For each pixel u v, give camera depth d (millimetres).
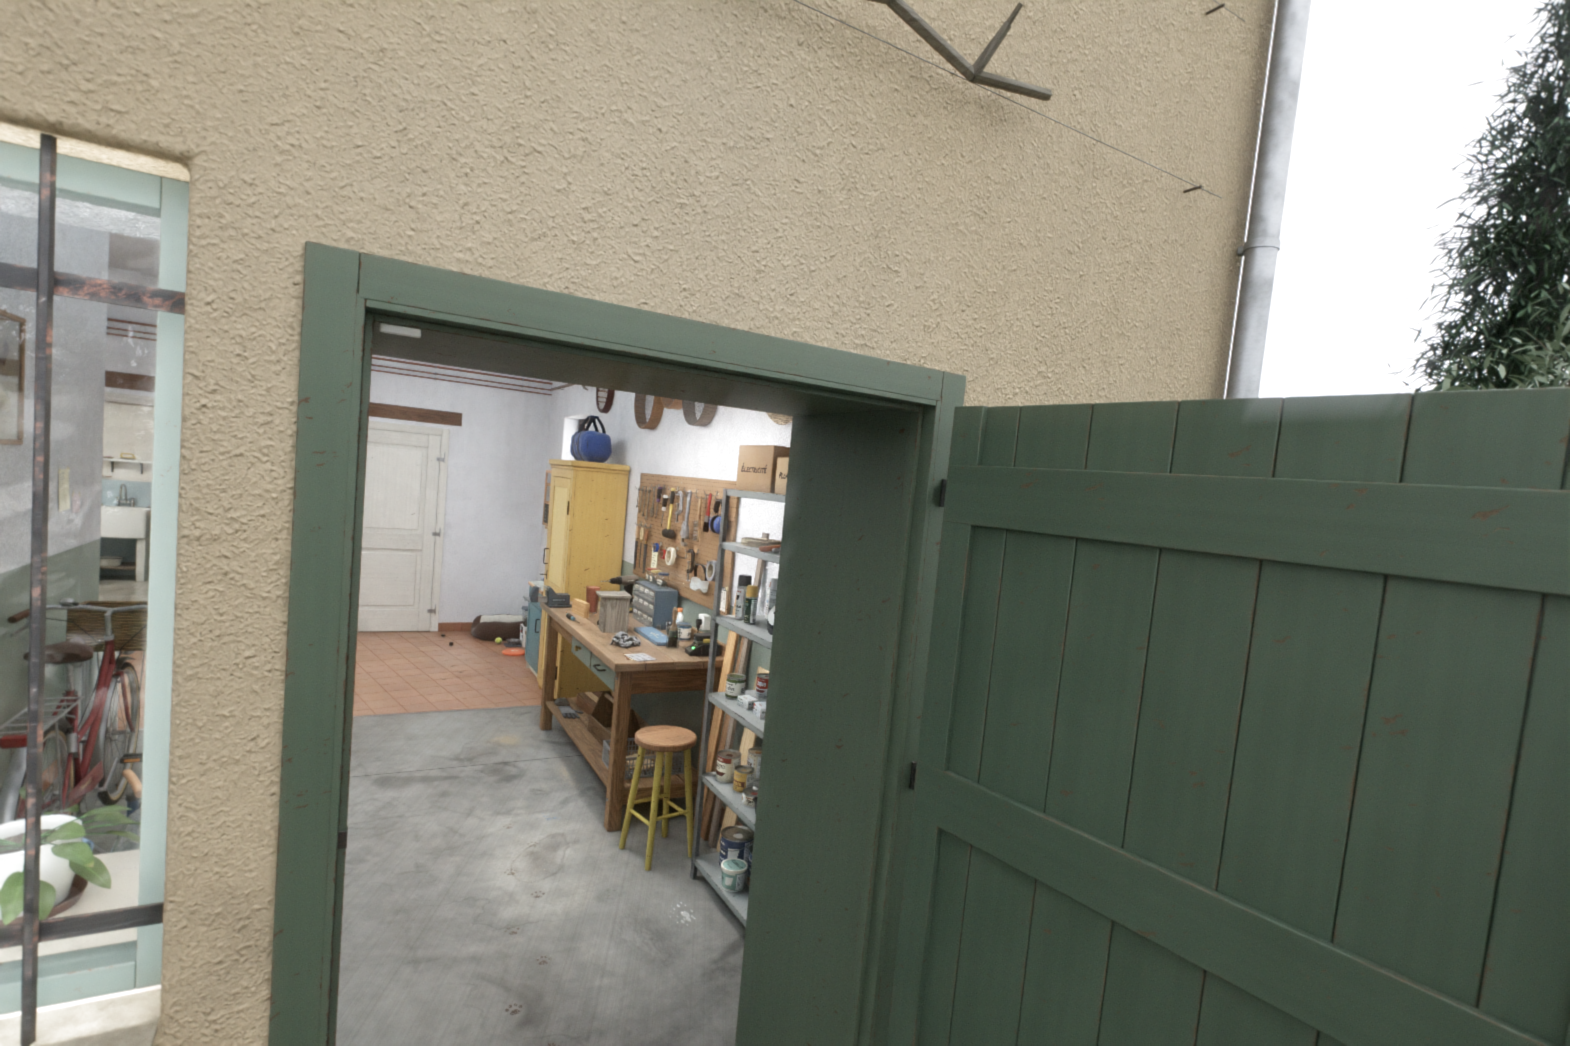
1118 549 1301
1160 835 1231
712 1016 2646
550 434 8285
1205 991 1169
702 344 1349
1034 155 1697
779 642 2166
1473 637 936
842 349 1506
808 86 1409
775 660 2181
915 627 1659
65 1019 1077
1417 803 974
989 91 1616
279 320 1054
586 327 1247
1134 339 1926
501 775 4509
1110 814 1298
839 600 1910
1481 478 935
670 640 4238
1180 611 1216
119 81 948
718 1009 2683
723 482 4270
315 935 1147
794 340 1451
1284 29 1985
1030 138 1686
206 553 1042
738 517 4142
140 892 1131
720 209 1350
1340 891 1038
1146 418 1269
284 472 1075
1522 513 893
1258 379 2038
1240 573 1148
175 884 1064
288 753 1104
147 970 1145
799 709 2054
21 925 1019
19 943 1020
